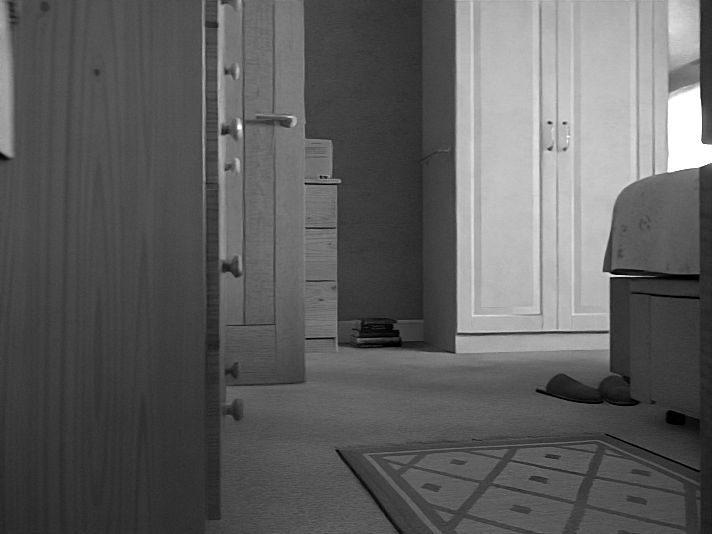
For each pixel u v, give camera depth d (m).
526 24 3.533
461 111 3.478
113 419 0.978
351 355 3.441
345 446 1.714
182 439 0.993
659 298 1.868
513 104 3.523
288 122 2.592
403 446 1.691
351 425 1.939
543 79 3.547
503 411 2.116
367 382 2.648
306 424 1.953
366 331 3.751
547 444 1.709
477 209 3.497
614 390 2.234
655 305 1.886
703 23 0.247
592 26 3.590
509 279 3.520
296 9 2.609
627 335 2.486
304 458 1.609
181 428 0.993
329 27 3.998
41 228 0.963
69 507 0.969
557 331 3.582
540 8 3.548
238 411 1.162
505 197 3.517
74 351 0.970
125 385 0.980
